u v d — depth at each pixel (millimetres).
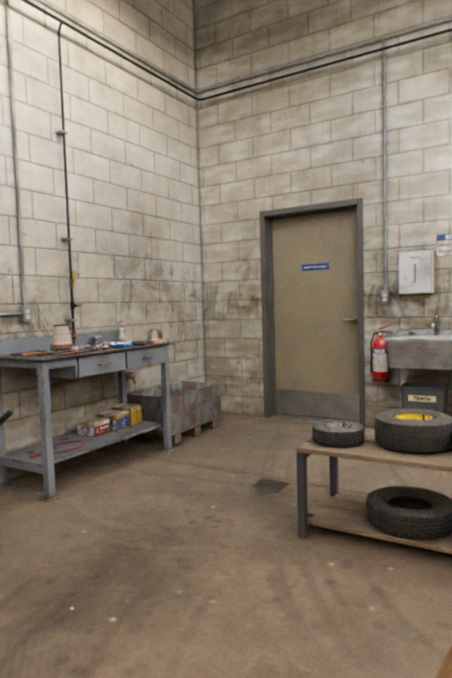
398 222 4515
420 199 4408
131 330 4657
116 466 3826
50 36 3856
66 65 3990
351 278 4923
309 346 5197
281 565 2305
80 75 4110
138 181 4715
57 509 3031
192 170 5443
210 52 5358
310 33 4795
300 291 5202
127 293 4606
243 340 5412
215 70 5342
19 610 2017
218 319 5555
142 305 4782
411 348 4097
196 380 5548
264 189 5156
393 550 2413
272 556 2390
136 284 4708
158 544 2545
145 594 2104
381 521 2400
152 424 4201
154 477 3552
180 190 5266
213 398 4877
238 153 5276
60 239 3957
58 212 3938
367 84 4563
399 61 4412
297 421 5114
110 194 4411
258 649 1748
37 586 2189
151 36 4849
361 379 4785
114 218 4456
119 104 4492
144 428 4070
